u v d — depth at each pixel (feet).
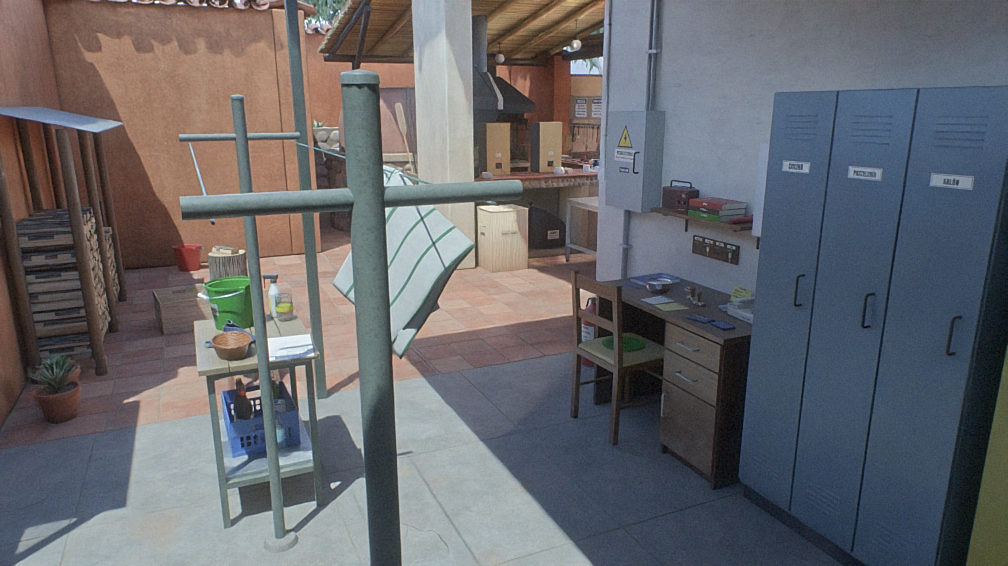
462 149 23.845
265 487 10.759
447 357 16.264
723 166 12.028
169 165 24.916
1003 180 6.546
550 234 27.056
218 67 24.842
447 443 12.106
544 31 35.837
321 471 11.205
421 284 4.187
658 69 13.358
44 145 19.716
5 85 16.113
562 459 11.549
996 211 6.624
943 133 6.998
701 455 10.675
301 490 10.661
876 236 7.798
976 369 7.064
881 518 8.150
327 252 27.986
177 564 8.971
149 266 25.412
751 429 9.949
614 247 15.433
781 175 8.938
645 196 13.557
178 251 24.530
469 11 22.840
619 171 14.134
